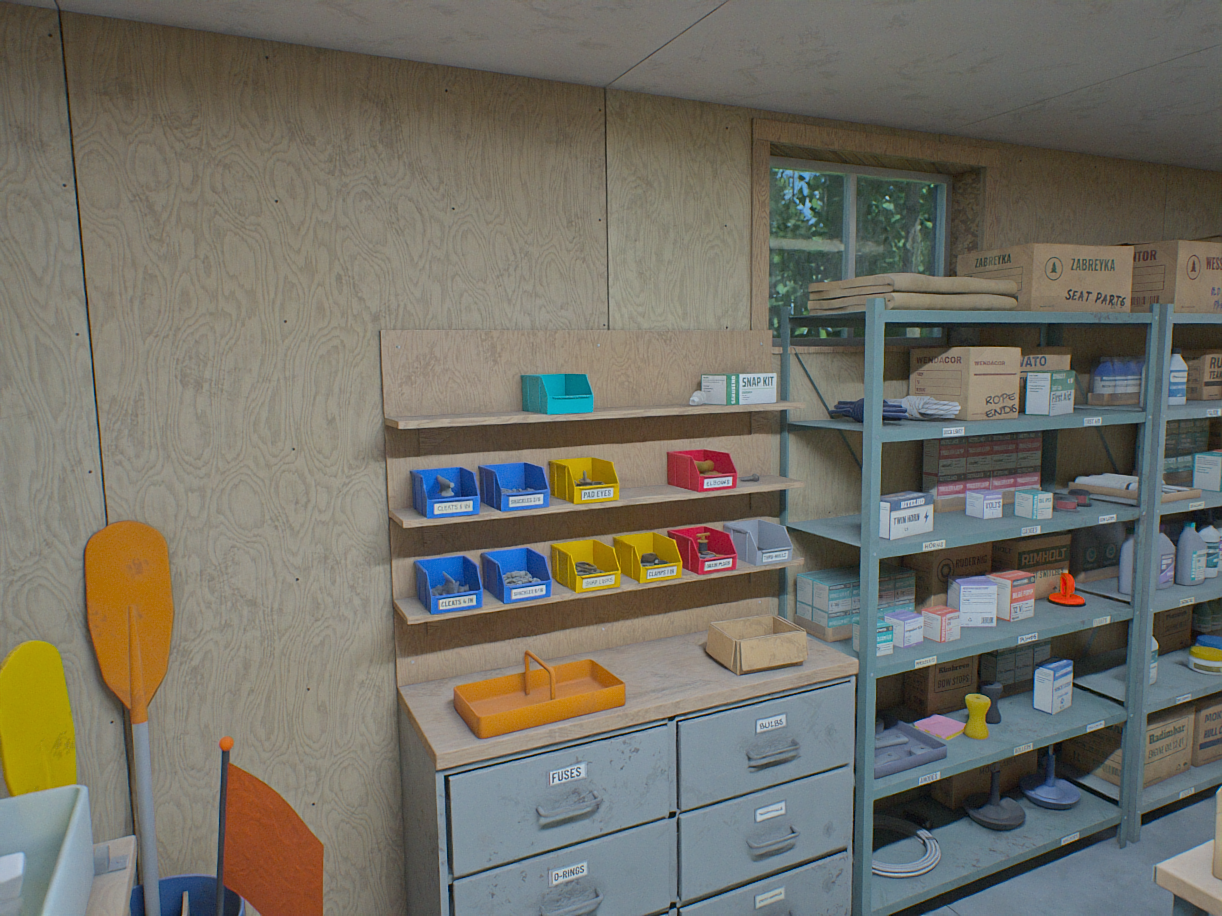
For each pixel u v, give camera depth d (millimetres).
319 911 1531
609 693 1937
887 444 2755
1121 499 2908
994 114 2508
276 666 1980
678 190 2319
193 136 1794
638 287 2296
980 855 2633
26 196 1678
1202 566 3033
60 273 1716
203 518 1879
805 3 1691
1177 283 2727
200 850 1949
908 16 1766
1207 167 3305
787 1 1680
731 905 2125
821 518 2664
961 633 2552
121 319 1771
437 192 2031
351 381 1988
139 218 1766
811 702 2174
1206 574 3128
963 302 2318
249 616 1942
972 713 2632
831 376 2623
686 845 2044
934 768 2446
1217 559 3123
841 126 2540
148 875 1822
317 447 1970
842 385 2646
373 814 2121
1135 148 2968
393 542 2055
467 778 1773
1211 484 3040
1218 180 3387
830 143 2515
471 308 2097
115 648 1795
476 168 2067
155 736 1882
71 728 1567
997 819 2758
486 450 2135
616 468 2305
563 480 2130
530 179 2130
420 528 2081
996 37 1893
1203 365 3230
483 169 2075
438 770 1760
